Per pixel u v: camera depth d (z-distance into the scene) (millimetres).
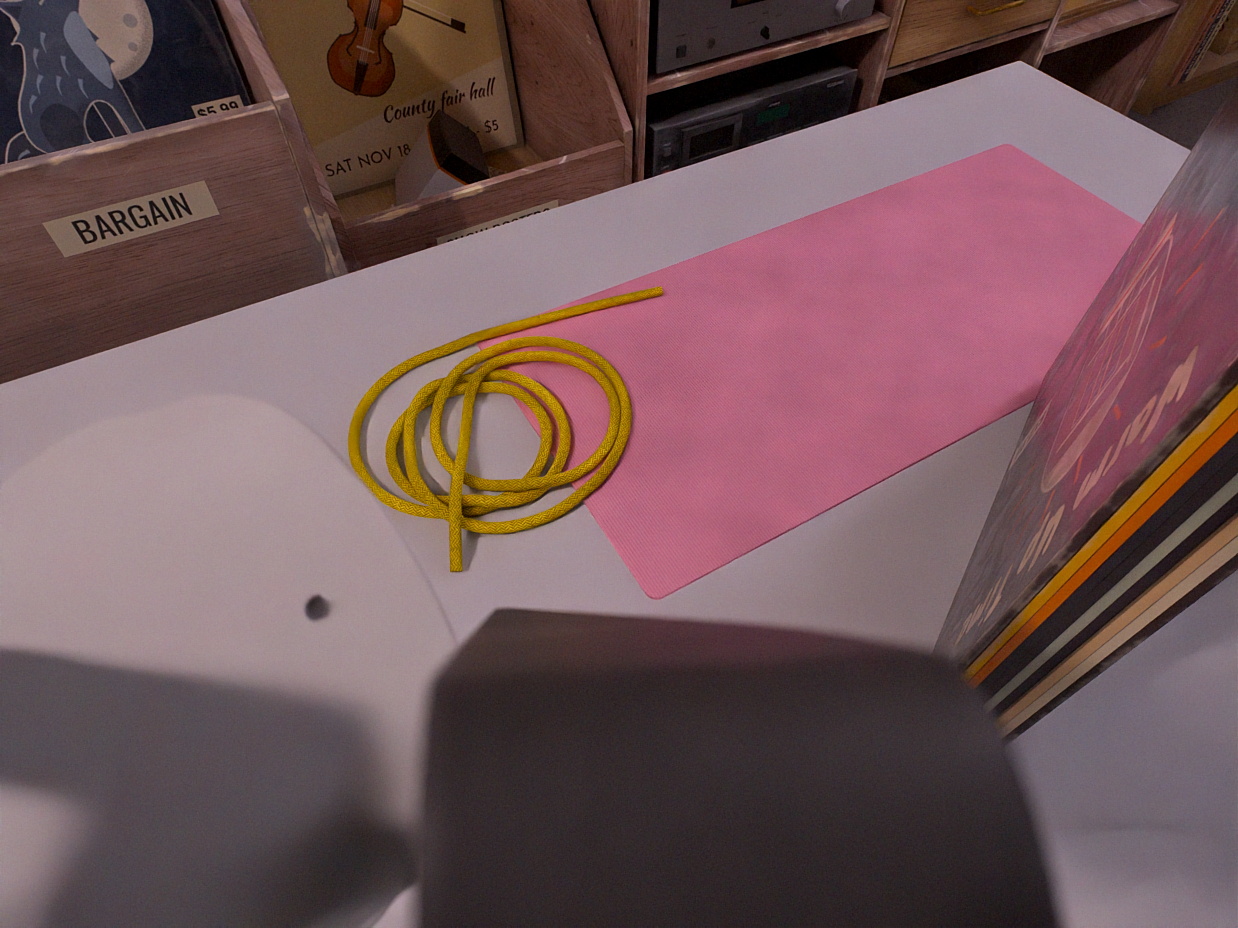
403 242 1109
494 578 475
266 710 76
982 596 380
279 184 841
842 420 557
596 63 1169
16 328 800
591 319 619
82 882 71
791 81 1356
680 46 1155
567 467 526
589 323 616
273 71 792
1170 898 375
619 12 1115
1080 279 663
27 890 70
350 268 1093
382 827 77
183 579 77
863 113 837
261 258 887
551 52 1282
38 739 72
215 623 76
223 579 77
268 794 75
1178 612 267
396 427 539
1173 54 2238
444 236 1138
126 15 820
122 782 73
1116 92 1965
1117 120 839
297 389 570
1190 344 247
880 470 530
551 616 70
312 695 77
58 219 752
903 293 646
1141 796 404
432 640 80
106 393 563
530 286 647
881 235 696
